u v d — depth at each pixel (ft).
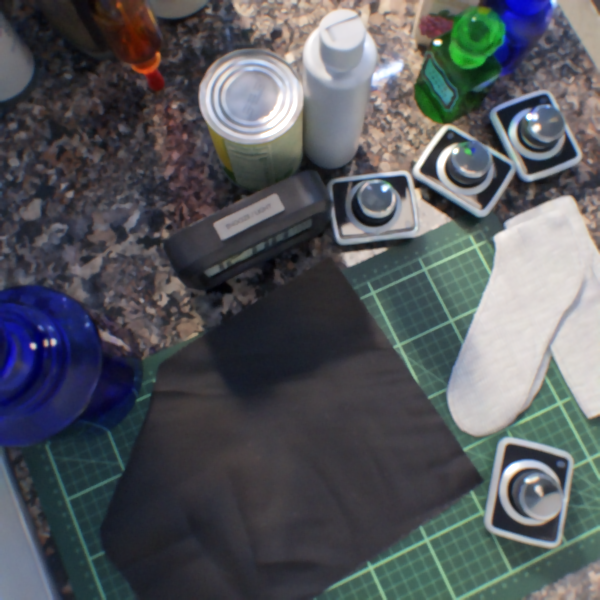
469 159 1.585
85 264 1.670
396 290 1.652
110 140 1.739
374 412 1.586
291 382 1.600
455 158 1.586
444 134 1.683
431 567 1.520
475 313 1.632
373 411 1.586
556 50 1.800
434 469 1.561
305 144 1.650
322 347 1.619
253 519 1.534
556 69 1.788
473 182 1.610
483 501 1.550
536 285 1.623
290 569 1.513
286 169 1.618
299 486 1.551
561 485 1.500
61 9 1.542
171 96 1.766
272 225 1.420
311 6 1.823
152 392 1.587
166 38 1.801
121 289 1.658
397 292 1.651
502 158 1.663
